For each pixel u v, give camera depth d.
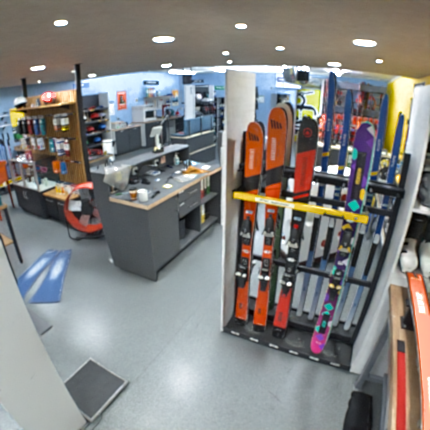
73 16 1.325
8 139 5.354
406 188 1.492
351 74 7.468
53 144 3.971
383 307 1.606
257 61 4.242
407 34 1.439
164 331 2.358
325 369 1.952
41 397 1.196
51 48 2.132
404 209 1.465
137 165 3.424
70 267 3.183
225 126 1.674
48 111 4.026
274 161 1.791
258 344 2.226
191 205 3.346
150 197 2.809
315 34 1.935
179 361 2.071
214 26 1.878
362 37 1.792
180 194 3.154
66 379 1.830
